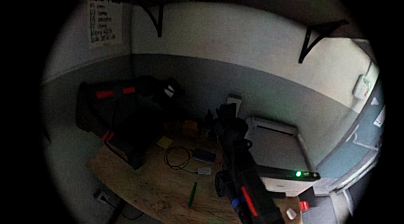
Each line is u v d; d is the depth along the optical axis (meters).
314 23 0.259
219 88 0.614
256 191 0.220
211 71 0.574
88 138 0.423
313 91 0.473
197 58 0.552
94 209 0.392
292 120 0.597
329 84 0.419
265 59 0.475
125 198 0.331
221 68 0.553
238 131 0.286
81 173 0.358
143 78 0.338
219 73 0.570
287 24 0.356
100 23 0.303
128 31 0.505
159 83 0.375
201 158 0.558
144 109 0.804
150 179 0.439
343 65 0.336
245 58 0.498
